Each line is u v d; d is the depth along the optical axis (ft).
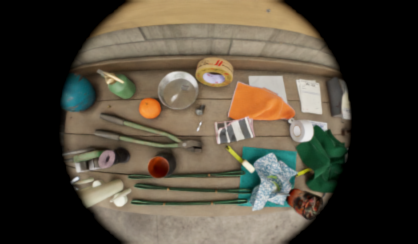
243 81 1.687
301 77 1.709
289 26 0.913
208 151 1.543
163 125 1.589
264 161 1.414
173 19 0.910
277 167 1.347
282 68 1.620
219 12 0.853
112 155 1.215
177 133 1.575
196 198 1.458
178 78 1.646
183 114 1.613
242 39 1.267
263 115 1.584
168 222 3.897
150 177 1.469
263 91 1.635
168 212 1.428
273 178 1.459
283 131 1.586
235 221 3.916
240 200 1.410
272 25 0.933
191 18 0.907
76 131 1.568
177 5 0.790
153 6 0.779
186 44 1.343
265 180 1.239
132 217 3.899
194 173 1.503
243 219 3.925
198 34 1.200
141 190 1.465
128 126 1.585
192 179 1.492
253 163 1.519
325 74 1.640
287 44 1.274
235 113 1.597
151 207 1.434
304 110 1.615
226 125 1.588
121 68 1.617
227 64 1.300
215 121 1.601
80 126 1.580
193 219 3.923
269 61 1.493
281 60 1.492
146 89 1.663
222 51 1.457
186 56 1.488
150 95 1.650
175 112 1.616
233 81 1.686
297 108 1.635
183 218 3.926
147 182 1.481
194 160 1.526
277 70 1.677
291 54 1.420
